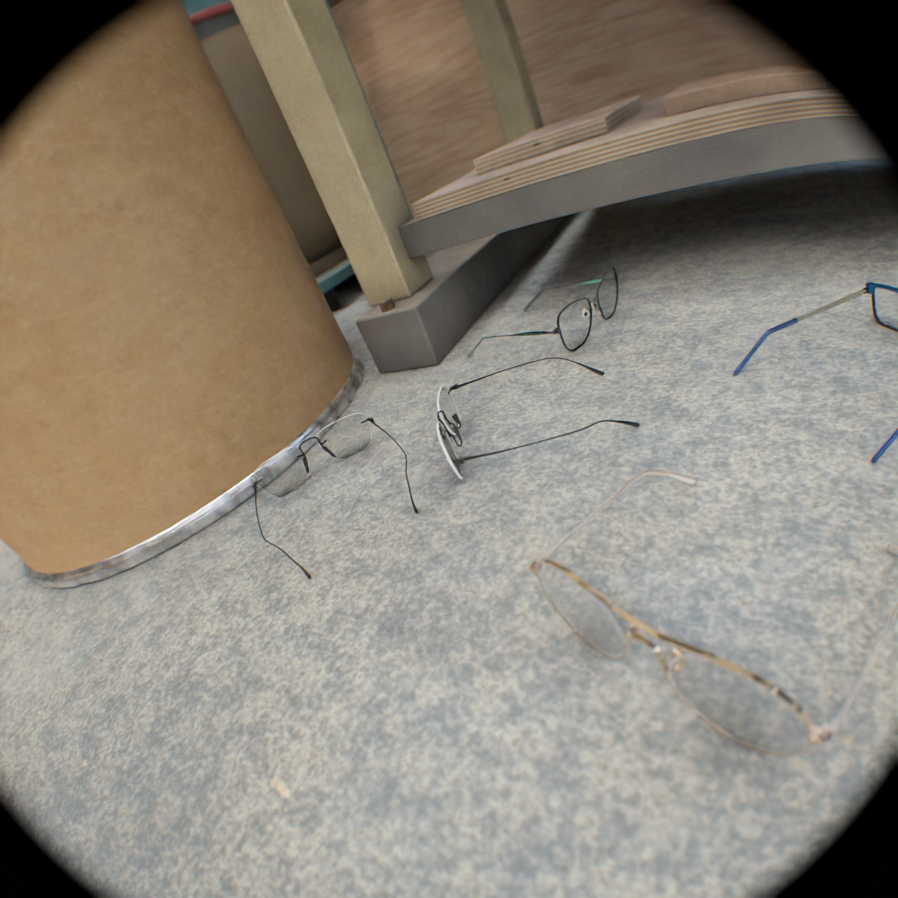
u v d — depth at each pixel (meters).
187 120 0.420
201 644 0.343
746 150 0.373
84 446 0.415
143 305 0.405
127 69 0.360
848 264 0.436
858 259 0.436
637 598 0.247
